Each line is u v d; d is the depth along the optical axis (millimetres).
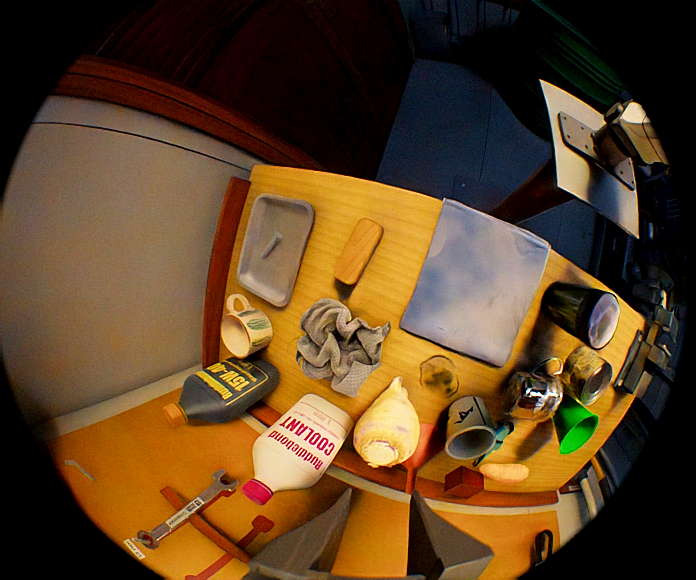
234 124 339
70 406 125
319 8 308
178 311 409
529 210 453
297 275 388
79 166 113
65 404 113
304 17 315
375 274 336
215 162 360
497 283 263
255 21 228
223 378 335
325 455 269
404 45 796
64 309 145
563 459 185
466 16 480
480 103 868
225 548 91
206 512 149
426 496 276
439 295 297
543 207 380
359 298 349
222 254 419
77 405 145
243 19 207
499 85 769
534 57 287
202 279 451
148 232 288
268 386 388
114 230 221
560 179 176
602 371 131
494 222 255
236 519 161
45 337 98
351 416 377
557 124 154
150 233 293
